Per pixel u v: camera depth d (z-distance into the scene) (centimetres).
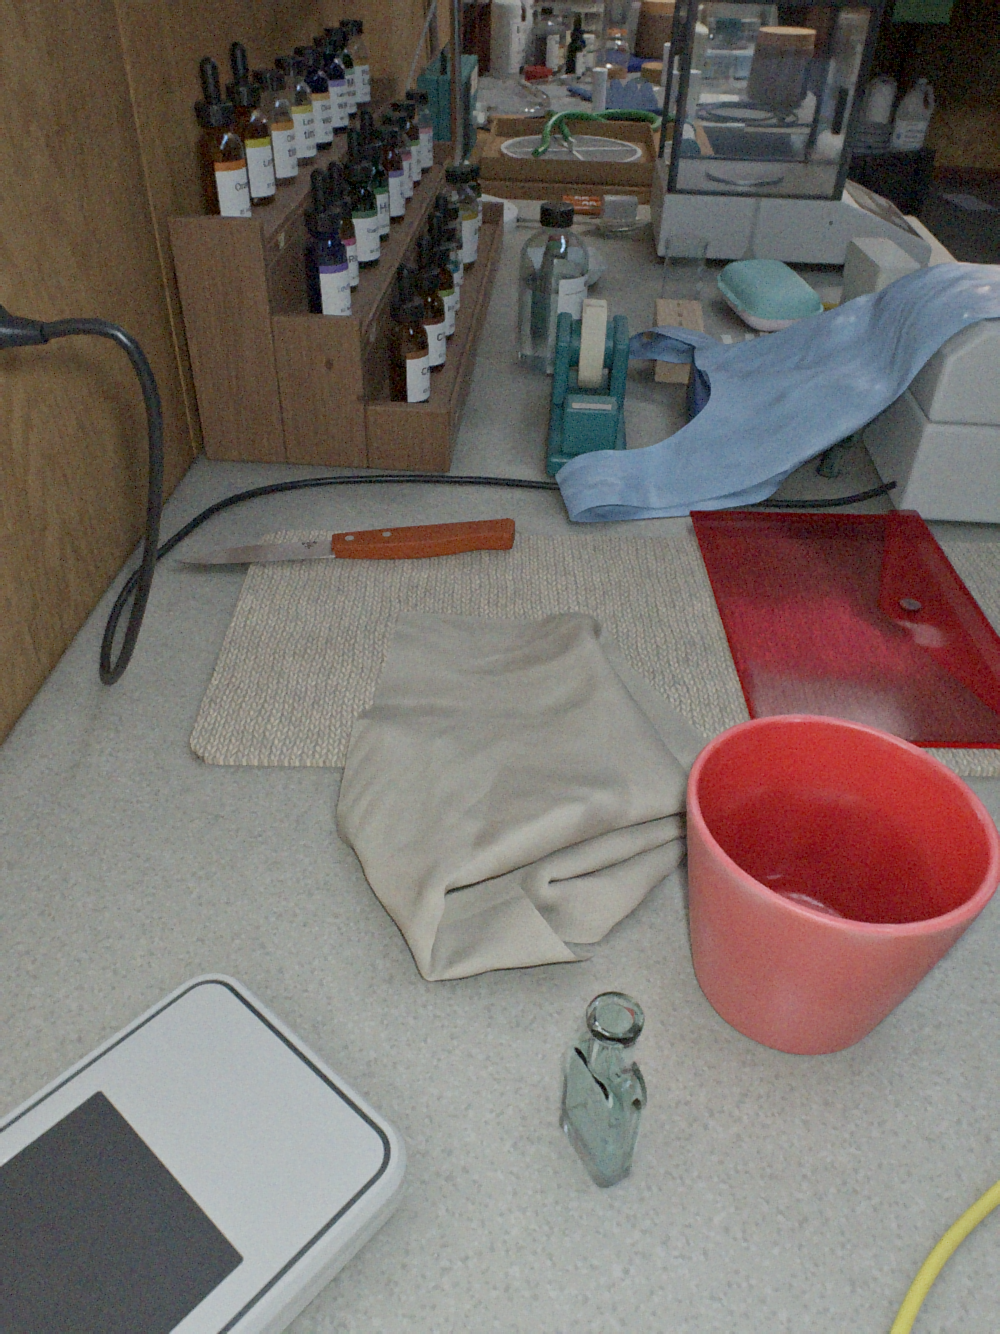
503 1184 35.0
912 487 70.1
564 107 207.9
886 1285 32.8
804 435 70.8
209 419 75.1
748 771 40.7
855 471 78.1
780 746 40.6
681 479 73.6
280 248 71.5
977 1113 37.4
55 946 42.3
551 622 59.1
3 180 49.4
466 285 101.9
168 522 69.7
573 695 52.8
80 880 45.0
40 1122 33.7
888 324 71.7
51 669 57.4
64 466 57.4
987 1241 33.9
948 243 403.8
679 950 42.8
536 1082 38.0
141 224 65.7
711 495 72.7
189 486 73.9
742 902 34.1
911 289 71.3
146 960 41.8
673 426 83.8
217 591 63.2
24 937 42.6
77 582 59.9
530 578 64.5
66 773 50.3
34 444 53.9
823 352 75.3
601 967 42.1
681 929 43.7
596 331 78.8
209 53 75.9
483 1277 32.7
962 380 65.2
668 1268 33.0
